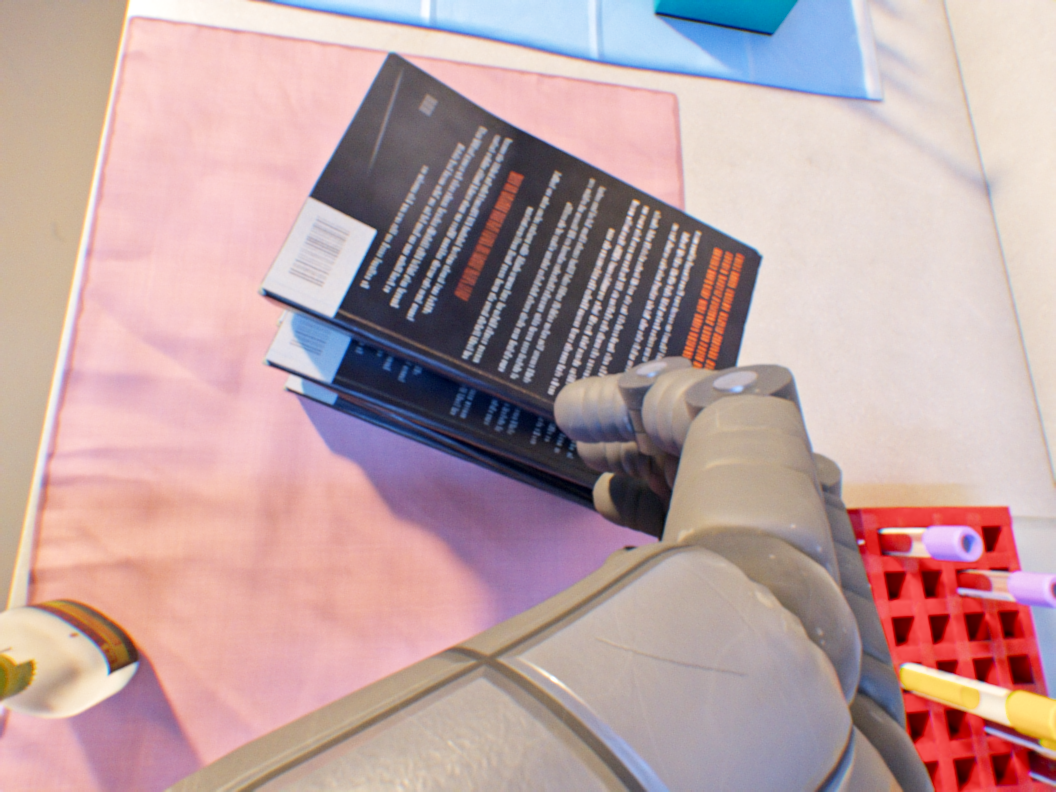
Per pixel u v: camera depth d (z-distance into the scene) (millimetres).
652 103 387
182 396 286
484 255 212
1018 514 365
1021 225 403
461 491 301
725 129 395
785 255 379
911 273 396
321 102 340
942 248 407
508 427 223
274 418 291
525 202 222
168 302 295
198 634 262
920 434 366
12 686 194
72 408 275
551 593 297
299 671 267
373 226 202
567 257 221
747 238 377
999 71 423
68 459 269
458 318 203
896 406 367
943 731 274
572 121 371
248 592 270
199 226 308
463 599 288
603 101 380
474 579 291
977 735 277
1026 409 387
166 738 251
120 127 313
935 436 368
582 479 226
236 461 283
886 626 281
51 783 239
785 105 411
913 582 290
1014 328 402
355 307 194
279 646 267
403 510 293
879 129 424
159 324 292
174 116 320
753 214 382
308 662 268
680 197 373
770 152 398
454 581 289
